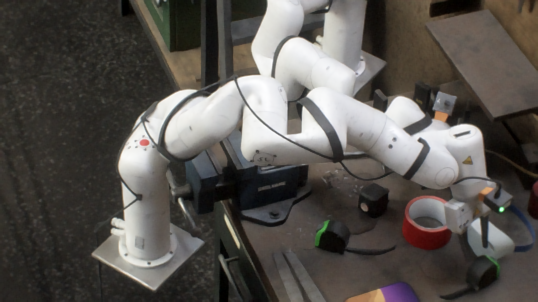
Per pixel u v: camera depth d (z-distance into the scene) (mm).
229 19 3698
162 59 4455
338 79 2883
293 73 2912
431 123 2871
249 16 4463
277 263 2953
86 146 4425
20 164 4354
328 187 3132
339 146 2551
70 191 4278
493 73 3045
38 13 4901
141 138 2754
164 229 2882
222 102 2607
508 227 3066
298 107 2639
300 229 3034
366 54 3458
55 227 4168
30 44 4777
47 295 3977
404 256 2991
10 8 4915
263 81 2619
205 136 2632
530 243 3034
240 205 3030
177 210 4239
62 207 4228
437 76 3656
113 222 2969
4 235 4136
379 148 2643
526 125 3243
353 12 3243
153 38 4518
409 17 3739
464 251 2860
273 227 3037
